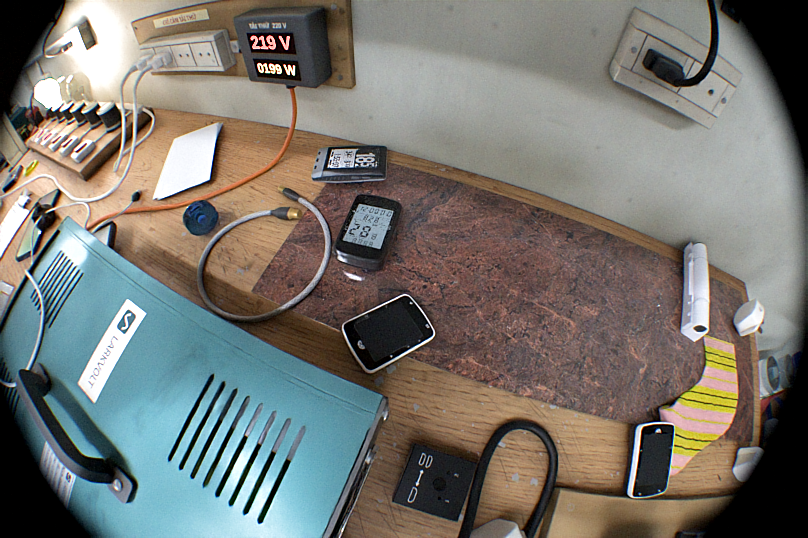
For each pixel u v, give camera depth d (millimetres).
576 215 366
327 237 322
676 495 172
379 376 253
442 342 269
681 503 156
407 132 394
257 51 298
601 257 325
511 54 262
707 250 322
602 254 328
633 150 282
